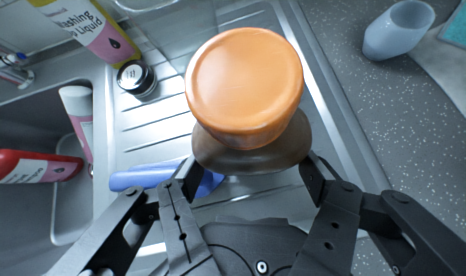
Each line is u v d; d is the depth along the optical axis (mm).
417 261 53
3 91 378
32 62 390
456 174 202
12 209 409
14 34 352
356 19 277
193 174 106
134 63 299
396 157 217
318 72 263
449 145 211
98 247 57
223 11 333
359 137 227
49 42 384
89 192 480
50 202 484
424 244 51
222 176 216
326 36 279
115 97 327
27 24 340
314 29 286
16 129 447
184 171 99
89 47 278
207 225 63
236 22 323
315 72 263
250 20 319
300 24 290
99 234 62
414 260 54
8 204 406
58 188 501
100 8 246
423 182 206
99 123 310
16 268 338
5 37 353
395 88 239
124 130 302
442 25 249
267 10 318
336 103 246
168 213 62
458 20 245
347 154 226
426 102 228
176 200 70
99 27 253
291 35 289
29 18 332
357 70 255
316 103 256
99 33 260
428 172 208
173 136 281
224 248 54
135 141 294
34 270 292
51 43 387
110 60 310
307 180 104
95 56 356
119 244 66
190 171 101
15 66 330
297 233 57
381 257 195
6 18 323
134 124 304
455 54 236
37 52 395
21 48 382
